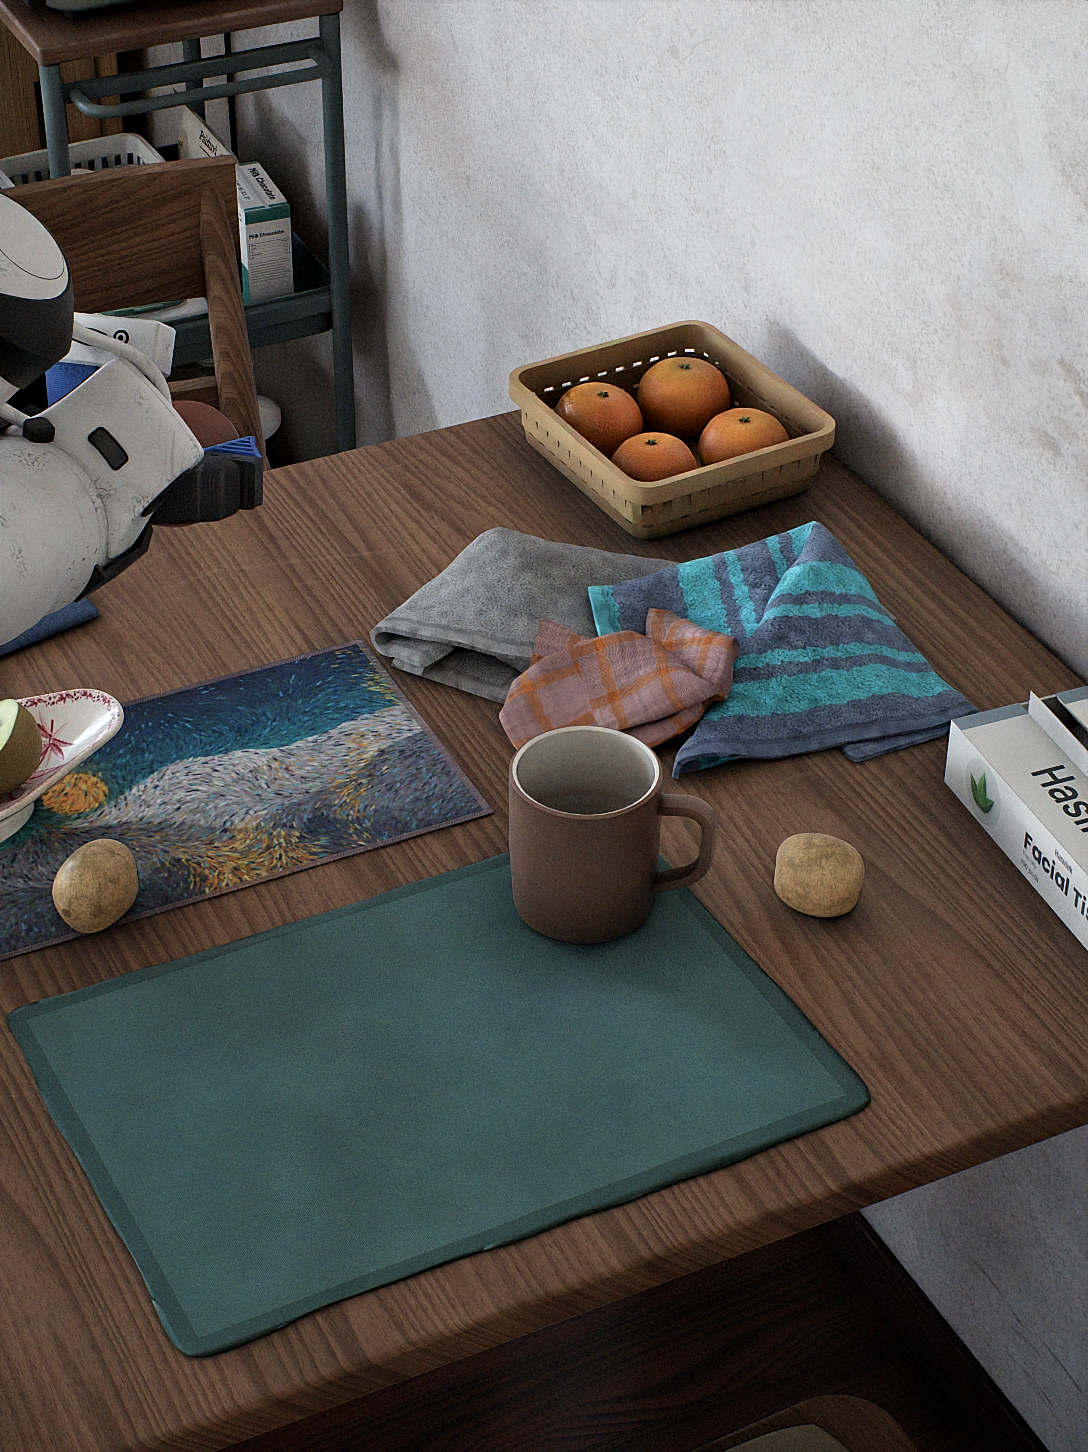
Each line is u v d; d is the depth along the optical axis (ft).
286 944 5.038
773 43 6.243
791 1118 4.700
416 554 6.063
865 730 5.522
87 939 5.055
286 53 8.226
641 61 6.845
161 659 5.746
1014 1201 6.652
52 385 4.635
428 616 5.750
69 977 4.974
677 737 5.545
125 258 7.157
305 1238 4.477
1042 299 5.552
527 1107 4.719
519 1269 4.436
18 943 5.039
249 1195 4.553
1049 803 5.150
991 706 5.639
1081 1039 4.867
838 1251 7.572
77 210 7.034
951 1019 4.905
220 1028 4.866
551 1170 4.603
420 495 6.253
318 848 5.259
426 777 5.433
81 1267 4.433
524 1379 7.238
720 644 5.501
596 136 7.181
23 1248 4.464
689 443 6.421
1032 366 5.647
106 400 4.459
